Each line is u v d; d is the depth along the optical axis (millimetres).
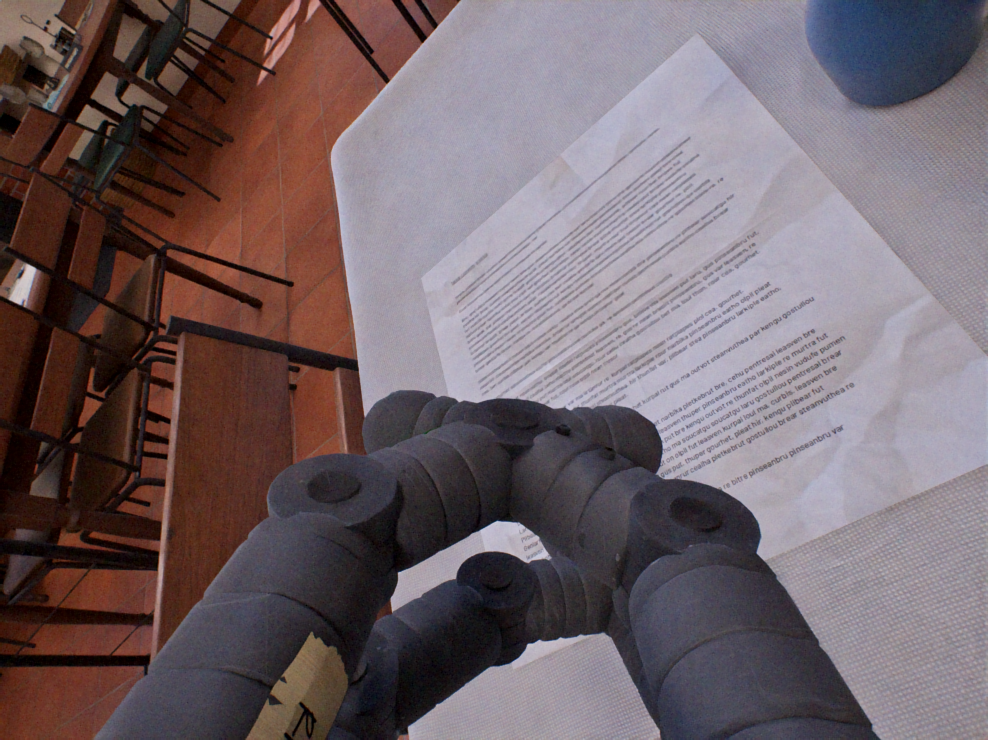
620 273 370
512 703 326
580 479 93
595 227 396
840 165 302
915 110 287
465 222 491
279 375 584
